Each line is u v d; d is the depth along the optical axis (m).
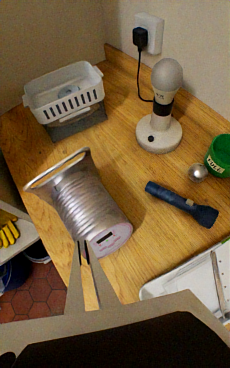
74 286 0.110
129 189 0.402
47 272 1.163
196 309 0.061
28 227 0.632
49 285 1.125
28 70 0.516
